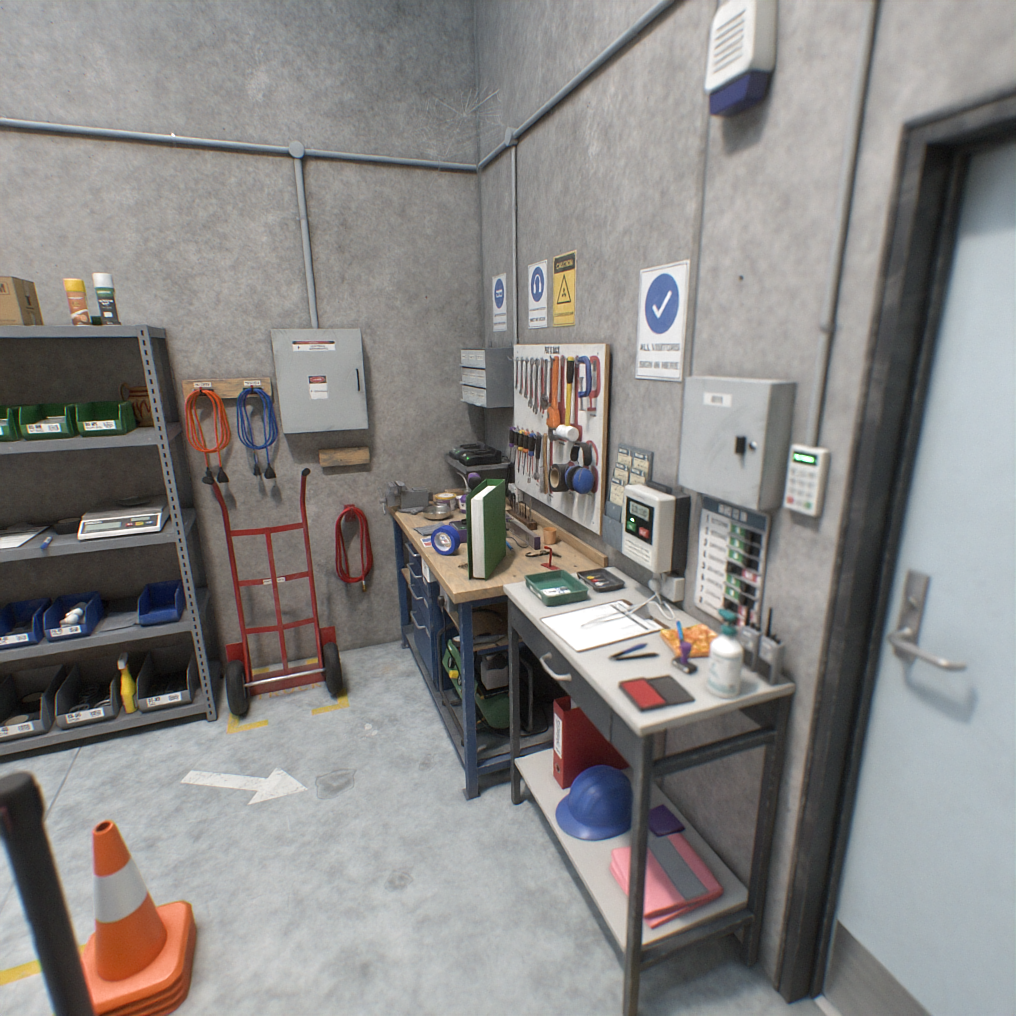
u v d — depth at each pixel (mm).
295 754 2581
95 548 2459
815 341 1275
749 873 1680
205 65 2537
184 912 1753
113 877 1536
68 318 2587
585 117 2038
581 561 2304
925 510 1194
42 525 2689
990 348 1055
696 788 1872
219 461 2872
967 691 1159
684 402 1594
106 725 2654
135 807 2305
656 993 1618
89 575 2870
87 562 2852
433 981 1657
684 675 1473
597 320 2113
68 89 2402
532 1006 1591
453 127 2944
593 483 2172
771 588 1475
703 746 1409
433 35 2813
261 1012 1591
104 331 2283
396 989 1639
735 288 1475
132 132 2488
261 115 2651
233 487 3001
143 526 2523
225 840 2141
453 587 2078
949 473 1143
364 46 2725
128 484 2830
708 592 1689
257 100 2632
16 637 2448
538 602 1900
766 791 1516
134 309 2663
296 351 2840
